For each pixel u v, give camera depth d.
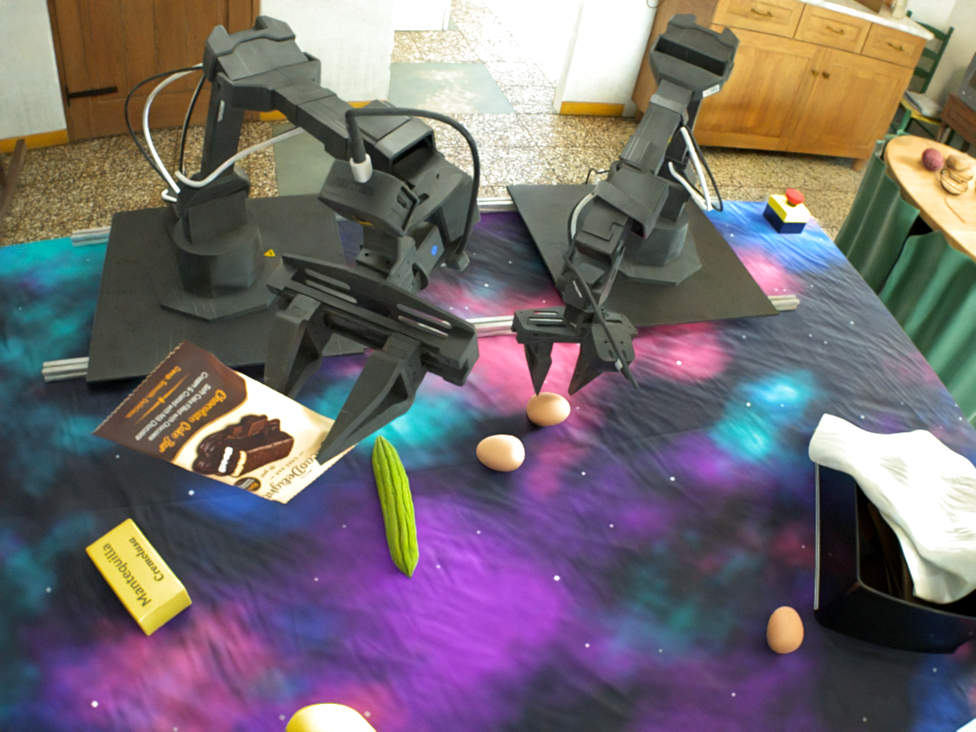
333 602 0.732
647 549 0.841
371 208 0.387
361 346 0.955
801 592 0.826
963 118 3.076
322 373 0.946
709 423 0.999
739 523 0.887
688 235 1.257
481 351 1.022
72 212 2.292
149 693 0.616
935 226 1.721
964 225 1.752
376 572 0.765
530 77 3.565
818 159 3.579
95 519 0.735
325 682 0.668
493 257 1.173
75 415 0.824
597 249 0.787
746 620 0.790
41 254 1.012
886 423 1.064
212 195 0.877
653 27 3.047
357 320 0.460
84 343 0.906
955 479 0.882
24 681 0.585
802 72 2.948
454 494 0.853
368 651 0.701
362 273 0.452
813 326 1.201
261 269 1.009
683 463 0.942
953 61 3.427
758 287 1.203
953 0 3.288
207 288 0.947
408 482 0.853
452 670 0.702
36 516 0.717
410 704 0.669
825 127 3.239
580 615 0.769
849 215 2.237
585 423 0.962
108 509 0.748
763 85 2.949
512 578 0.788
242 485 0.419
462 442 0.908
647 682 0.722
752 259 1.308
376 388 0.427
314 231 1.106
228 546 0.752
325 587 0.742
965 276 1.674
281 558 0.755
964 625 0.721
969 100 3.009
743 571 0.837
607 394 1.005
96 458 0.790
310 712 0.594
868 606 0.741
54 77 2.363
